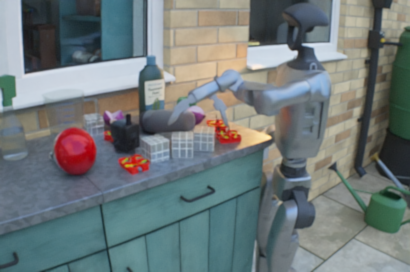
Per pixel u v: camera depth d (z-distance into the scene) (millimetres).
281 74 1144
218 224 1180
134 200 928
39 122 1139
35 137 1141
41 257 781
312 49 1076
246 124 1821
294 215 1114
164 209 1006
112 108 1313
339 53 2272
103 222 885
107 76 1317
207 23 1490
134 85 1308
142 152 1024
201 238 1144
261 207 1358
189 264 1143
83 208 808
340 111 2439
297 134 1088
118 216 907
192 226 1100
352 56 2362
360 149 2705
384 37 2662
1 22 985
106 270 925
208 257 1200
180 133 1059
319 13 1019
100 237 885
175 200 1024
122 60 1360
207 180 1087
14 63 1069
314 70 1041
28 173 897
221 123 1267
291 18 1028
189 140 1022
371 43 2433
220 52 1582
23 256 748
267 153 1844
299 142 1099
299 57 1094
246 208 1256
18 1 1016
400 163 2693
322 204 2449
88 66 1269
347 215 2307
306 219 1120
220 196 1146
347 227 2174
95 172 929
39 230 764
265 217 1378
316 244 2020
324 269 1805
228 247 1254
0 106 1013
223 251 1242
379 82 2788
